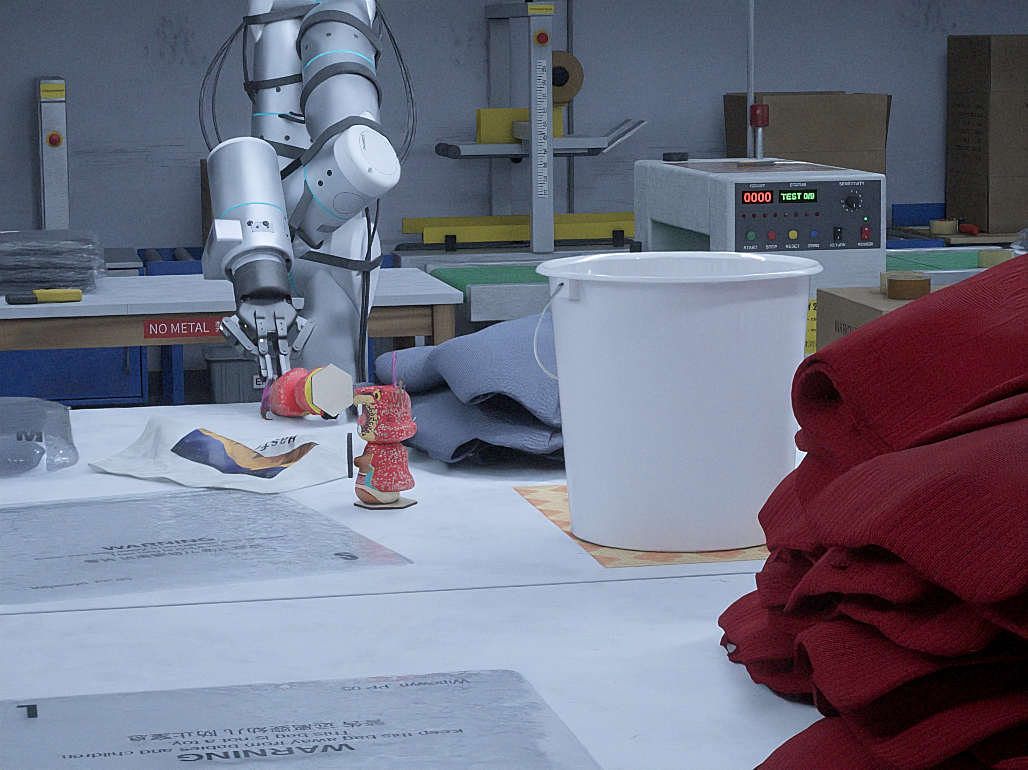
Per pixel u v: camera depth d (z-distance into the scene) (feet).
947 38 33.310
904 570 4.270
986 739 4.208
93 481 9.192
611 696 6.117
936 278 23.352
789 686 5.991
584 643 6.654
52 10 31.507
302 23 11.771
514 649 6.598
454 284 23.412
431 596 7.236
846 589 4.384
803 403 6.071
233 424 10.517
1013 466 4.306
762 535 7.864
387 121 32.548
